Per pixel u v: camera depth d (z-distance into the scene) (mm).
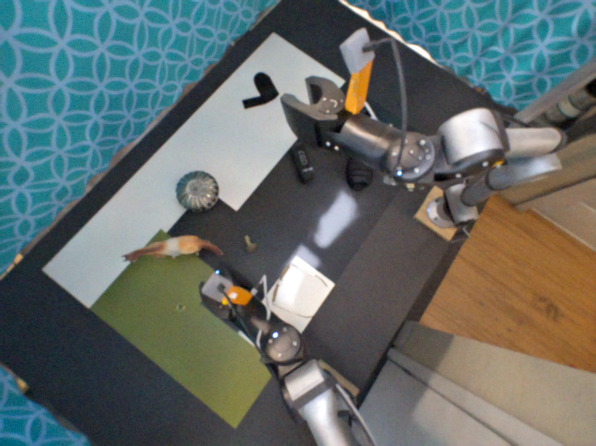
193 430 767
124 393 775
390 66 1074
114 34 681
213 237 884
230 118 978
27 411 717
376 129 403
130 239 865
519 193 1676
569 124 1322
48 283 823
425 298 1615
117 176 907
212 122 970
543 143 396
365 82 392
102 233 864
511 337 1601
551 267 1709
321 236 909
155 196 900
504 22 863
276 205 921
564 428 621
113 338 803
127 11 666
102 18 639
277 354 454
